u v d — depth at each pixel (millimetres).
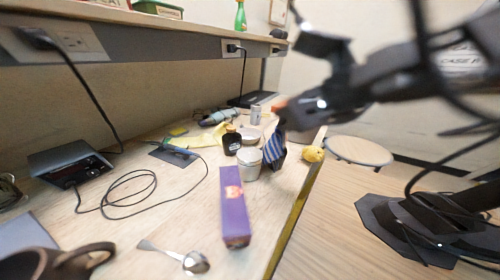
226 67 856
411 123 1221
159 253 231
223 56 499
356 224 404
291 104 131
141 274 209
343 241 368
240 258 223
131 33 285
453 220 303
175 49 366
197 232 258
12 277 179
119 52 283
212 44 448
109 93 471
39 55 211
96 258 216
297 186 344
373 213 423
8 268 174
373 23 1004
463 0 782
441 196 311
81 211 297
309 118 133
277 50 742
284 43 790
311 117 135
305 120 131
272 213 286
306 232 388
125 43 285
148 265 218
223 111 644
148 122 620
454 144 1153
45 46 195
